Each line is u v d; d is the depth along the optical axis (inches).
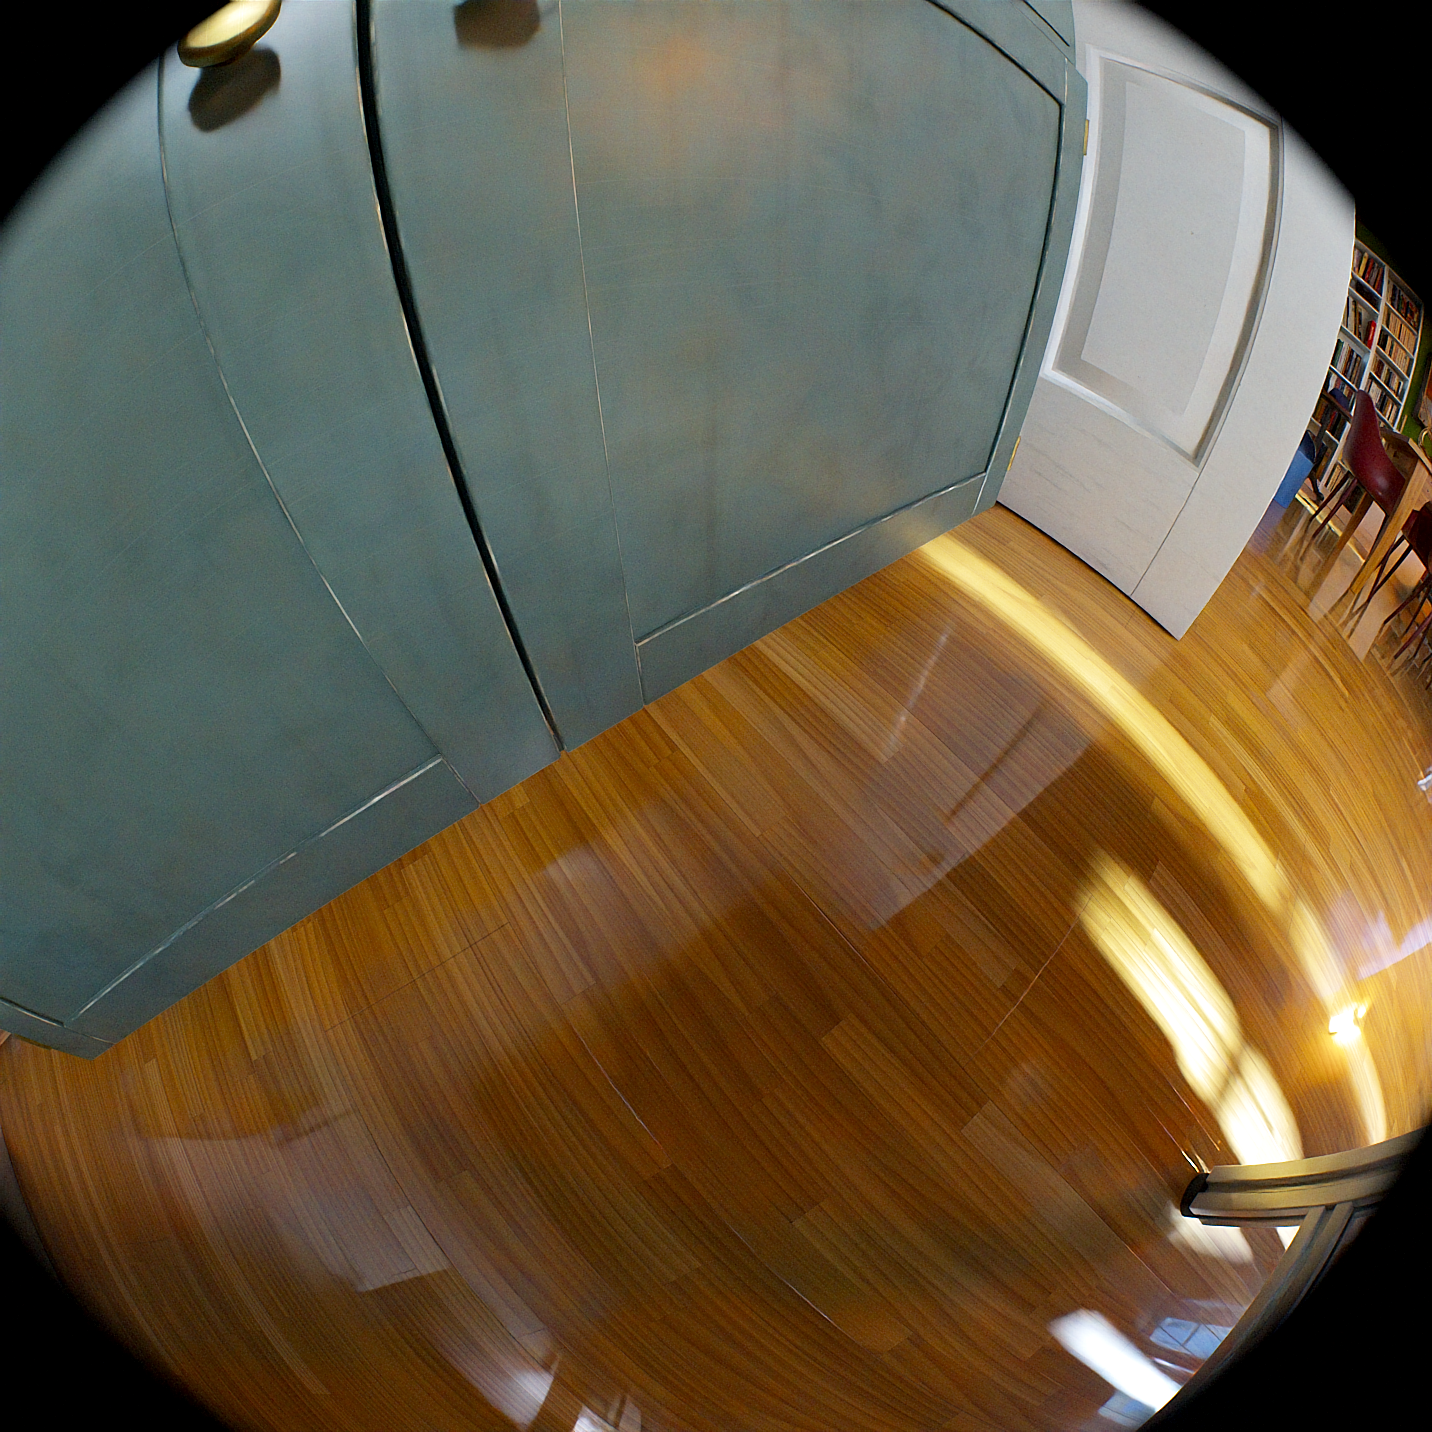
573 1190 10.16
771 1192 10.07
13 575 2.61
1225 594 24.31
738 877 15.60
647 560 11.89
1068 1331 4.48
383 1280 7.33
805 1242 9.02
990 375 14.65
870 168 6.43
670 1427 4.55
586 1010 13.33
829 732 18.53
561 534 9.62
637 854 16.13
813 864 15.73
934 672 20.03
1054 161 7.13
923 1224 8.86
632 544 11.26
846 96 4.68
